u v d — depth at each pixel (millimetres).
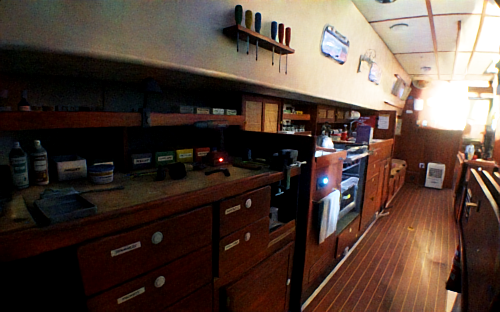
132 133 1291
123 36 666
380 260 1967
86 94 1079
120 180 892
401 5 1587
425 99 4324
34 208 582
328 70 1676
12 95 839
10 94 832
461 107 3958
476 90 4782
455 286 1039
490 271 335
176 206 705
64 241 488
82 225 516
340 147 2037
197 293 790
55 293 628
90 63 746
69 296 526
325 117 2566
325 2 1383
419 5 1544
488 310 244
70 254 500
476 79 3686
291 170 1194
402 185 4393
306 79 1492
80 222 512
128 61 702
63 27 548
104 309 552
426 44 2347
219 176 1004
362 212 2222
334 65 1723
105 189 763
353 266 1889
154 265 653
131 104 1266
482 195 547
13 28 466
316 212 1422
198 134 1671
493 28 1608
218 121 1198
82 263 507
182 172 937
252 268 1043
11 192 683
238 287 956
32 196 667
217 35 907
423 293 1530
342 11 1571
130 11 656
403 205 3316
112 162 984
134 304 615
